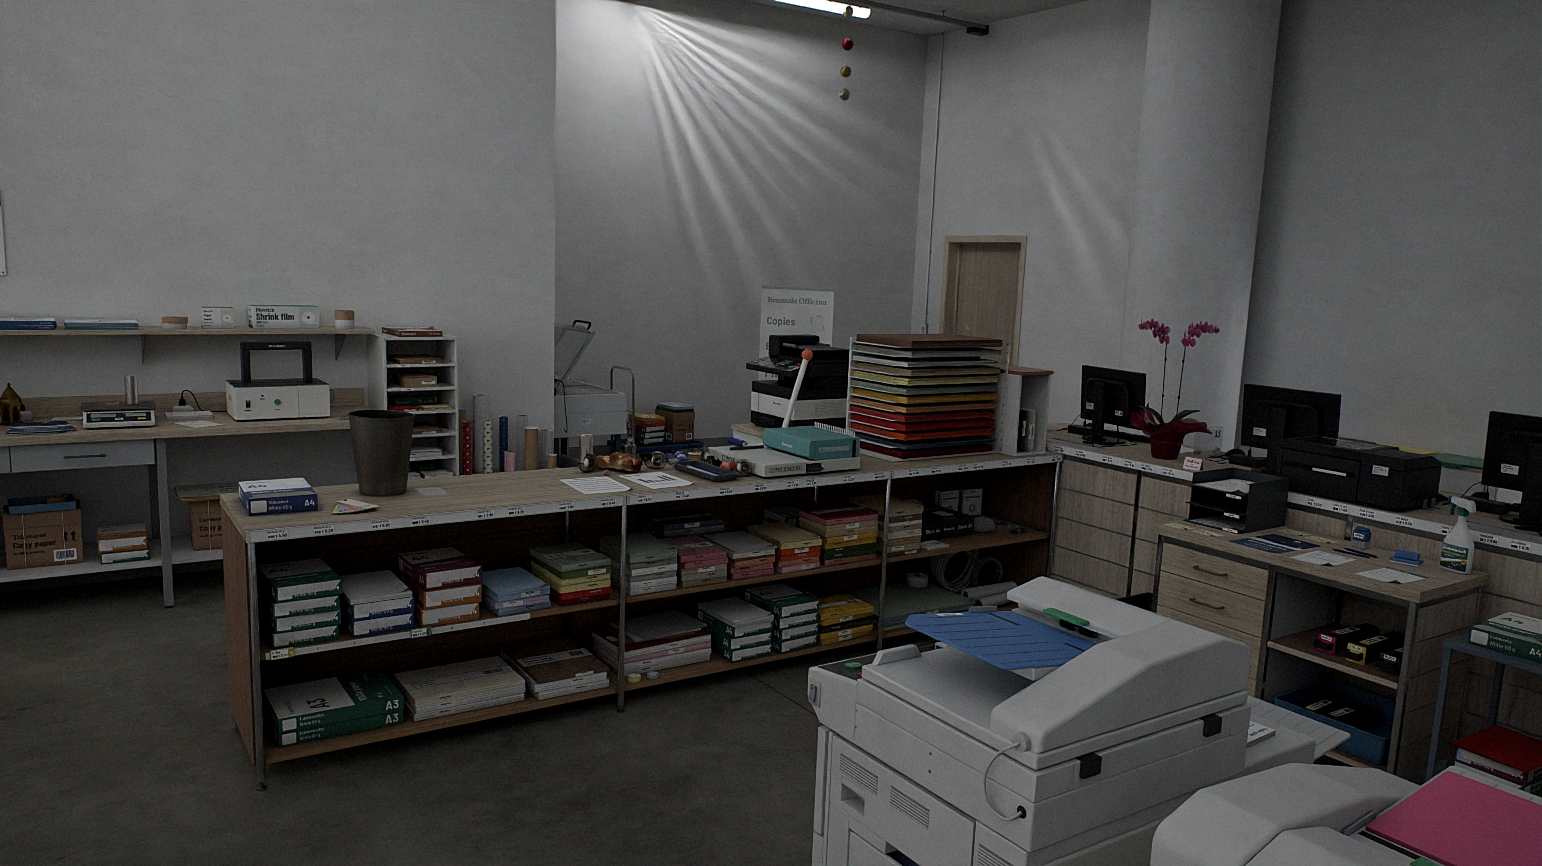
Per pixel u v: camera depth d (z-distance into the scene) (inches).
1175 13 307.03
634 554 170.85
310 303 242.03
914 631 206.43
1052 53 391.11
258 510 145.05
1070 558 220.51
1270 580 162.13
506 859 129.35
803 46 412.51
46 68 209.36
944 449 209.28
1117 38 367.46
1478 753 140.93
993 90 416.06
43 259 213.76
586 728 166.07
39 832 131.34
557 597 166.18
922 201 452.97
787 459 187.87
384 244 248.81
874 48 430.75
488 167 259.23
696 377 408.97
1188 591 174.14
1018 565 231.42
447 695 159.19
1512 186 271.73
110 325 212.85
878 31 430.55
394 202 248.61
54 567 207.58
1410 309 293.68
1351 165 304.63
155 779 145.32
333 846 130.73
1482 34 275.38
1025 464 214.24
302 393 225.38
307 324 235.40
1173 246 313.13
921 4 391.39
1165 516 201.02
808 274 429.97
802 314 345.88
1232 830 54.98
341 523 143.34
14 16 205.44
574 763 154.47
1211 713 80.39
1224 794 57.71
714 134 397.36
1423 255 290.14
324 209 240.64
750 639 186.10
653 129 383.71
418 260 253.56
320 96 236.68
